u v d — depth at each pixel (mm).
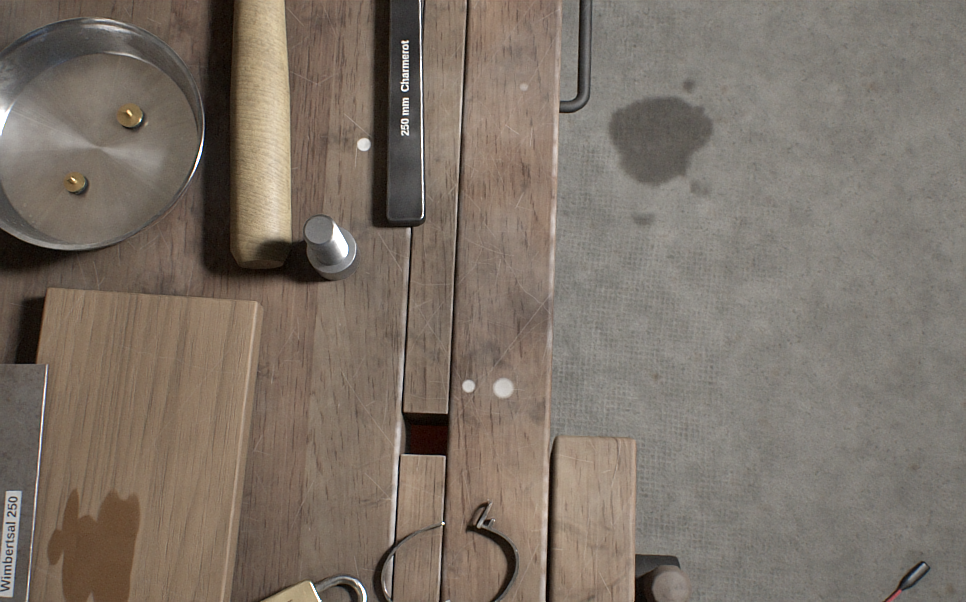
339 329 763
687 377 1635
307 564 732
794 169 1693
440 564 732
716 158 1699
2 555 711
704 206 1685
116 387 738
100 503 723
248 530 738
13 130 784
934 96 1710
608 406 1629
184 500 722
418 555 732
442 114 792
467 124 789
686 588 809
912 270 1658
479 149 785
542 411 748
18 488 720
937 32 1731
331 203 780
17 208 772
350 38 804
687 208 1685
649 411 1626
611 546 730
